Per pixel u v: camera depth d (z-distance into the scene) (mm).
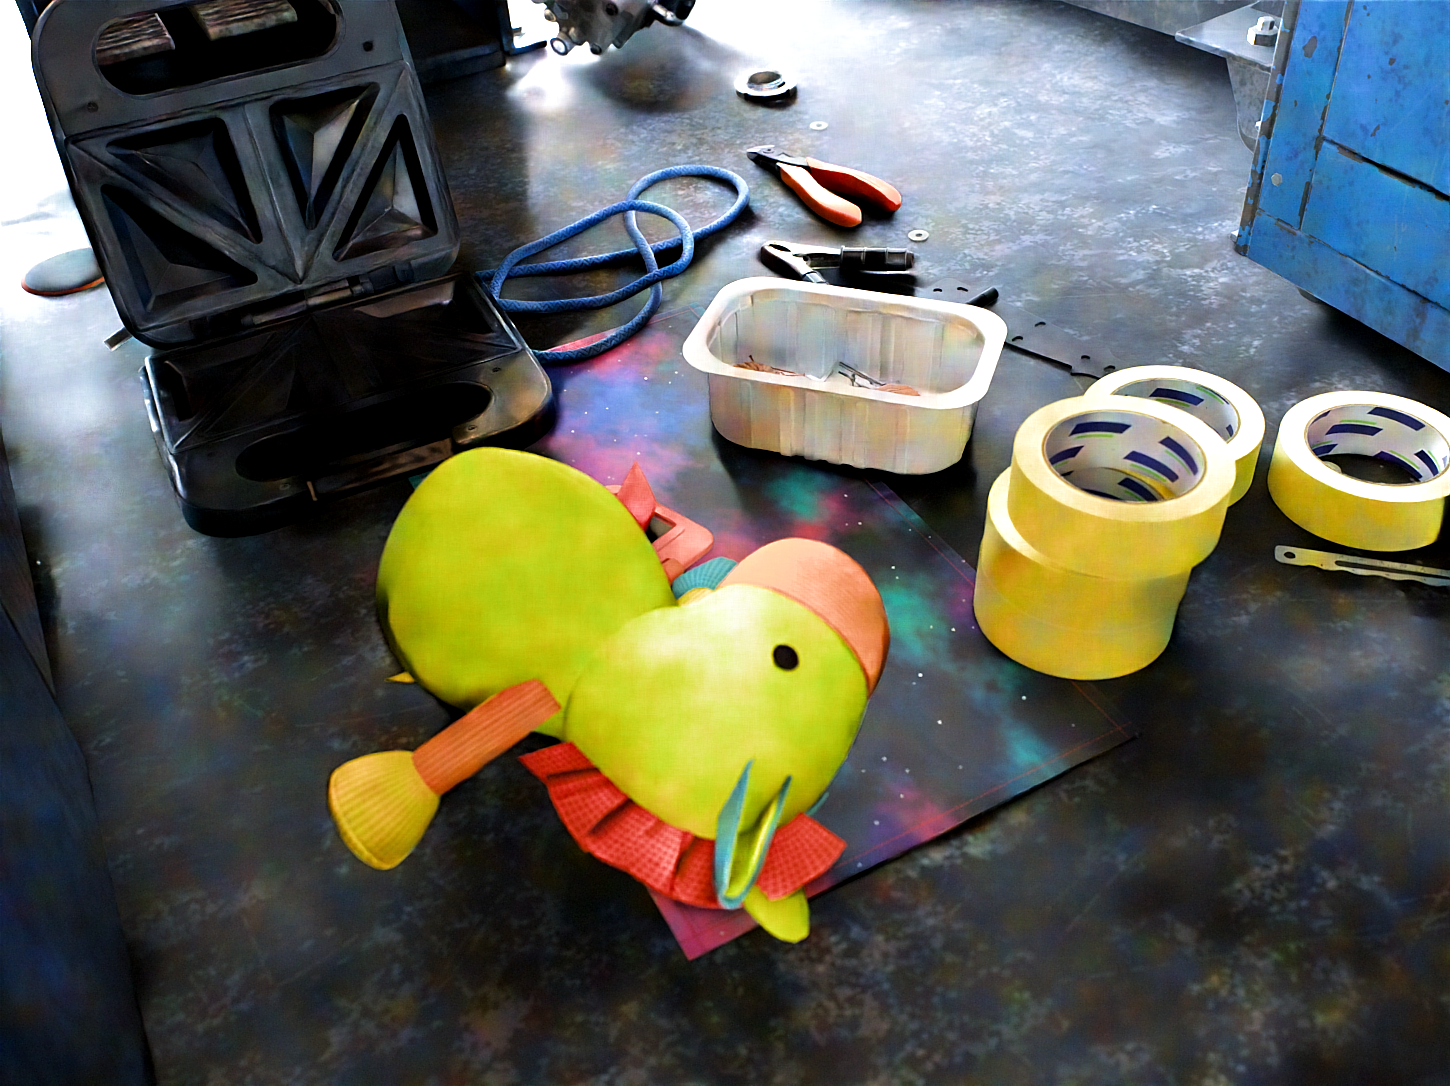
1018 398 905
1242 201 1088
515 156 1232
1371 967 579
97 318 1058
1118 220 1077
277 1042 584
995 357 832
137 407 960
